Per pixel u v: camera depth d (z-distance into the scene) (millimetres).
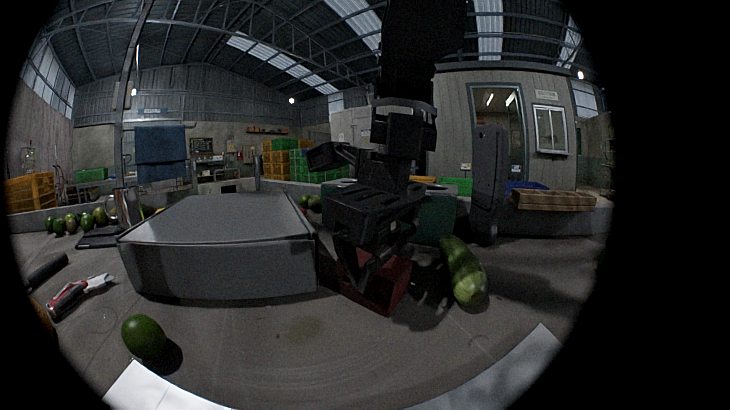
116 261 202
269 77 8523
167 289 165
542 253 127
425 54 107
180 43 4607
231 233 206
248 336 135
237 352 112
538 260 122
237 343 123
